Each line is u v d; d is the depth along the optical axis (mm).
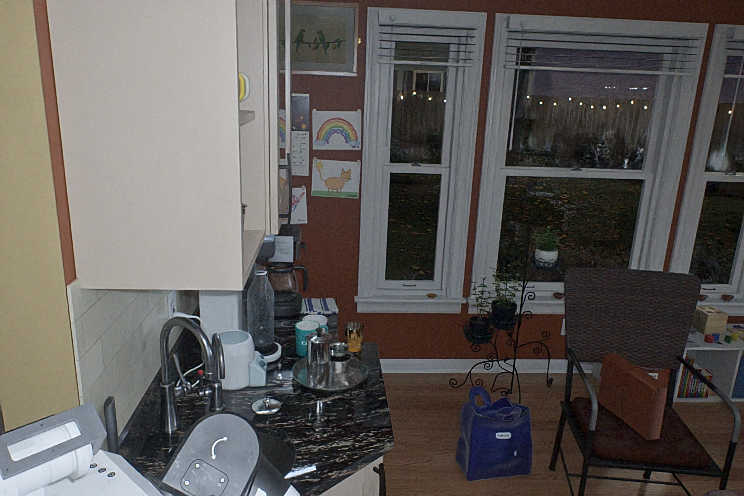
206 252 1038
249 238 1348
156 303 1505
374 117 3225
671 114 3373
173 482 642
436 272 3574
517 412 2587
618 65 3169
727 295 3713
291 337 2001
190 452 664
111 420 699
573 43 3282
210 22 932
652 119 3443
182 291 1776
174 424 1442
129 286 1046
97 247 1022
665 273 2489
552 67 3148
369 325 3590
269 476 703
